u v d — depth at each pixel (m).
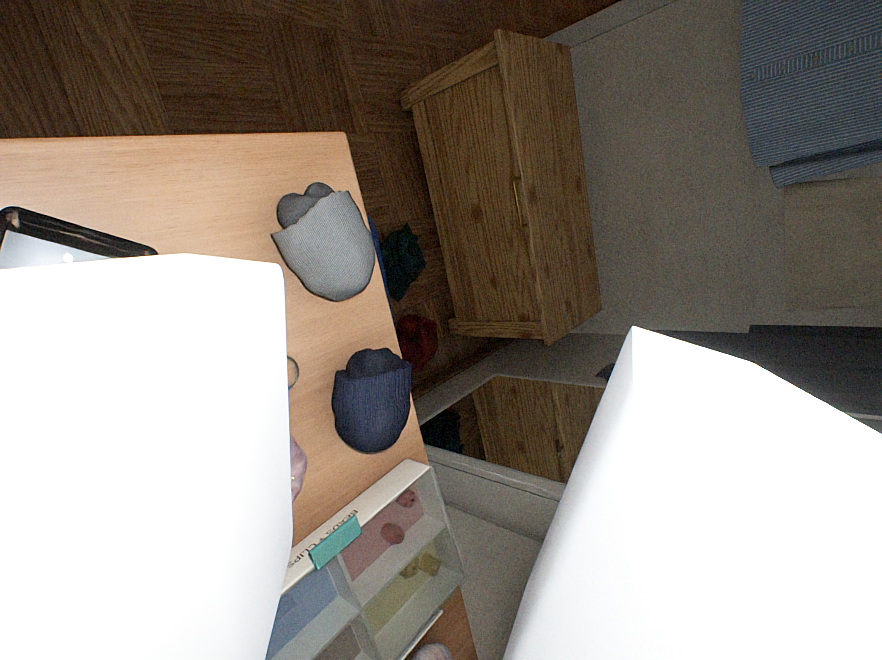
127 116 0.994
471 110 1.375
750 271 1.416
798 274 1.285
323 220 0.314
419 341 1.564
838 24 1.076
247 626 0.061
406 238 1.462
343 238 0.325
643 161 1.514
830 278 1.236
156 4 1.028
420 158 1.634
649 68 1.414
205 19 1.103
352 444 0.363
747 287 1.436
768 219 1.342
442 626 0.493
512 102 1.261
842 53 1.084
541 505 0.763
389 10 1.512
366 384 0.350
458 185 1.502
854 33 1.062
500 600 0.701
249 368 0.050
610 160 1.582
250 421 0.053
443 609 0.493
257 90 1.200
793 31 1.132
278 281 0.058
